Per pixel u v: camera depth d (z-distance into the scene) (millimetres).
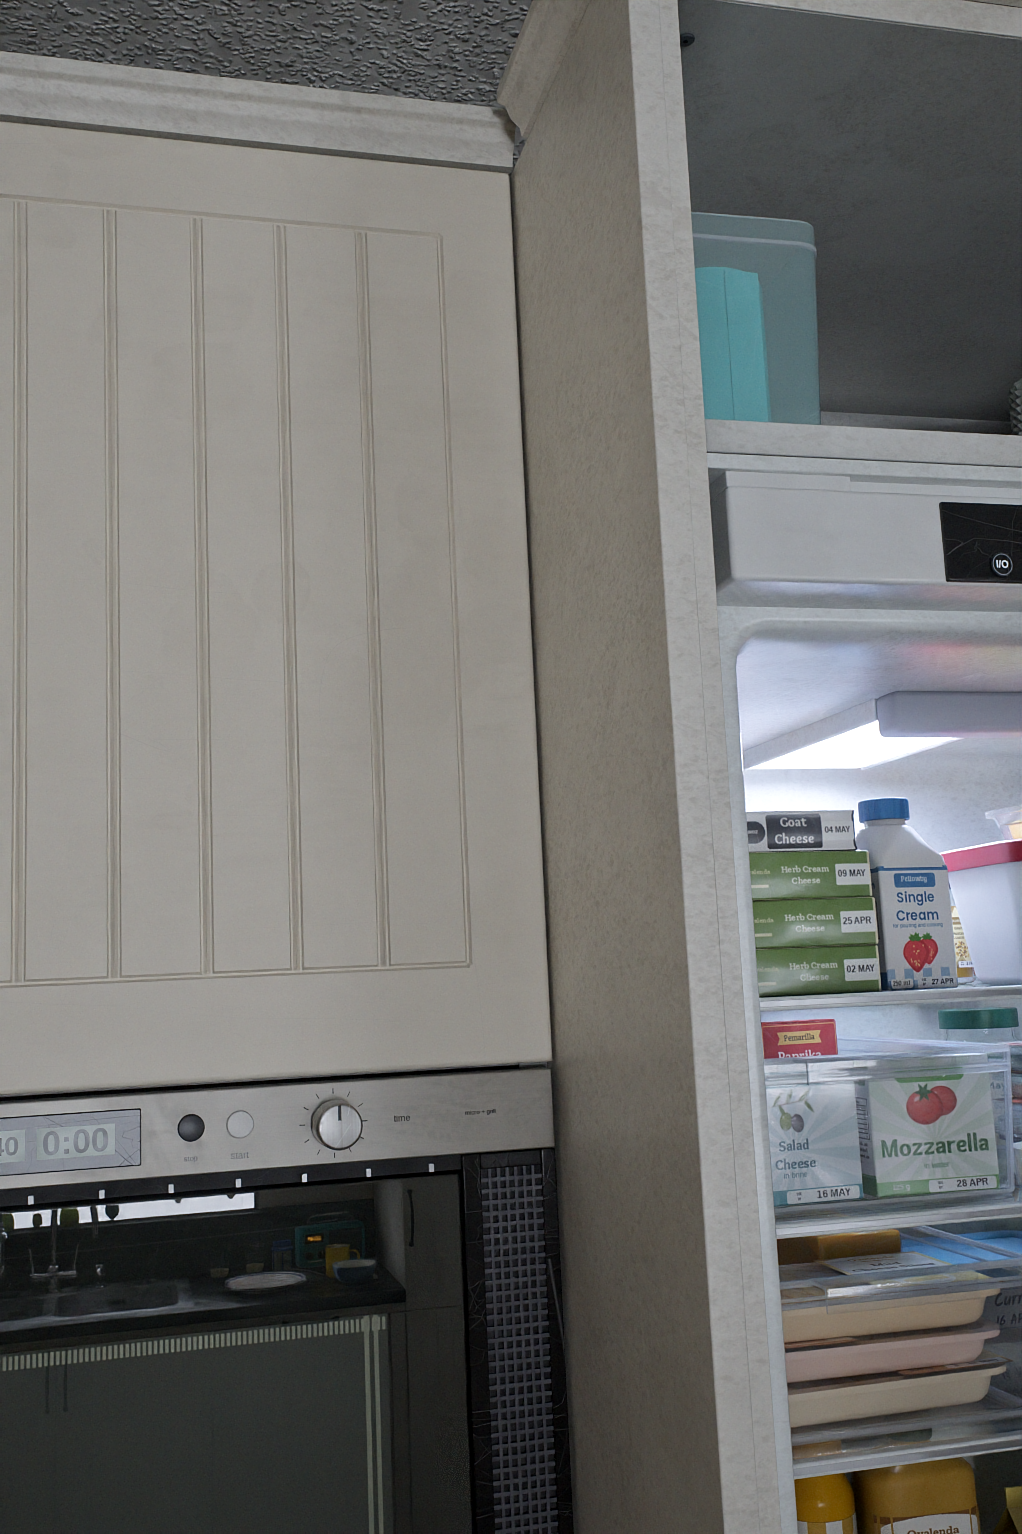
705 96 869
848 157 941
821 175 960
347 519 901
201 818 853
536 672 920
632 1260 750
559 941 874
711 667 721
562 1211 872
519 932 887
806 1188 907
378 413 917
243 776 860
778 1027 1117
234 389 896
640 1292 739
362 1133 845
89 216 890
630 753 748
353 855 869
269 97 918
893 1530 1062
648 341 719
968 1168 934
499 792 897
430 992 868
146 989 828
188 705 859
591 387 808
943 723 970
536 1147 869
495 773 899
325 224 928
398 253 937
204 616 871
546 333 894
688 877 680
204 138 921
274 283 913
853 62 843
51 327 874
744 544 743
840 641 825
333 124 933
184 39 1086
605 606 786
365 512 907
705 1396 656
